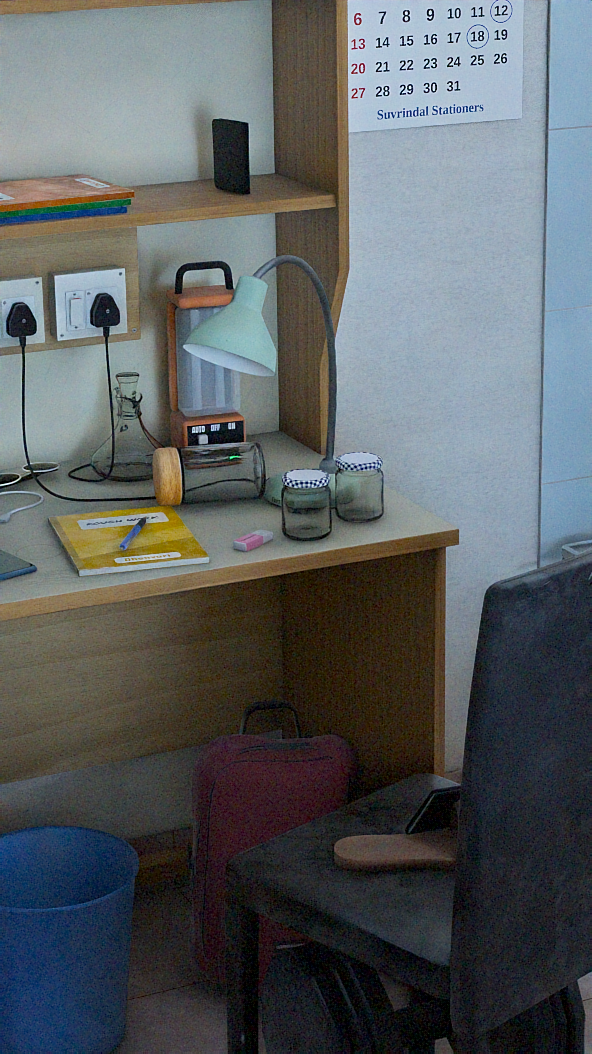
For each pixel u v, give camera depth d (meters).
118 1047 3.275
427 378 3.698
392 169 3.564
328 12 3.210
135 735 3.625
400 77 3.521
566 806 2.607
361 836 2.867
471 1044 2.600
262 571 2.996
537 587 2.429
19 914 3.111
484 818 2.504
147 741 3.638
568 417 3.827
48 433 3.422
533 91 3.633
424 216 3.612
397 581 3.263
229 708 3.685
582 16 3.623
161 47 3.327
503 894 2.569
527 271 3.722
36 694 3.530
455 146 3.601
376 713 3.395
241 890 2.836
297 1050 2.986
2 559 2.984
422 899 2.737
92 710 3.579
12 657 3.494
